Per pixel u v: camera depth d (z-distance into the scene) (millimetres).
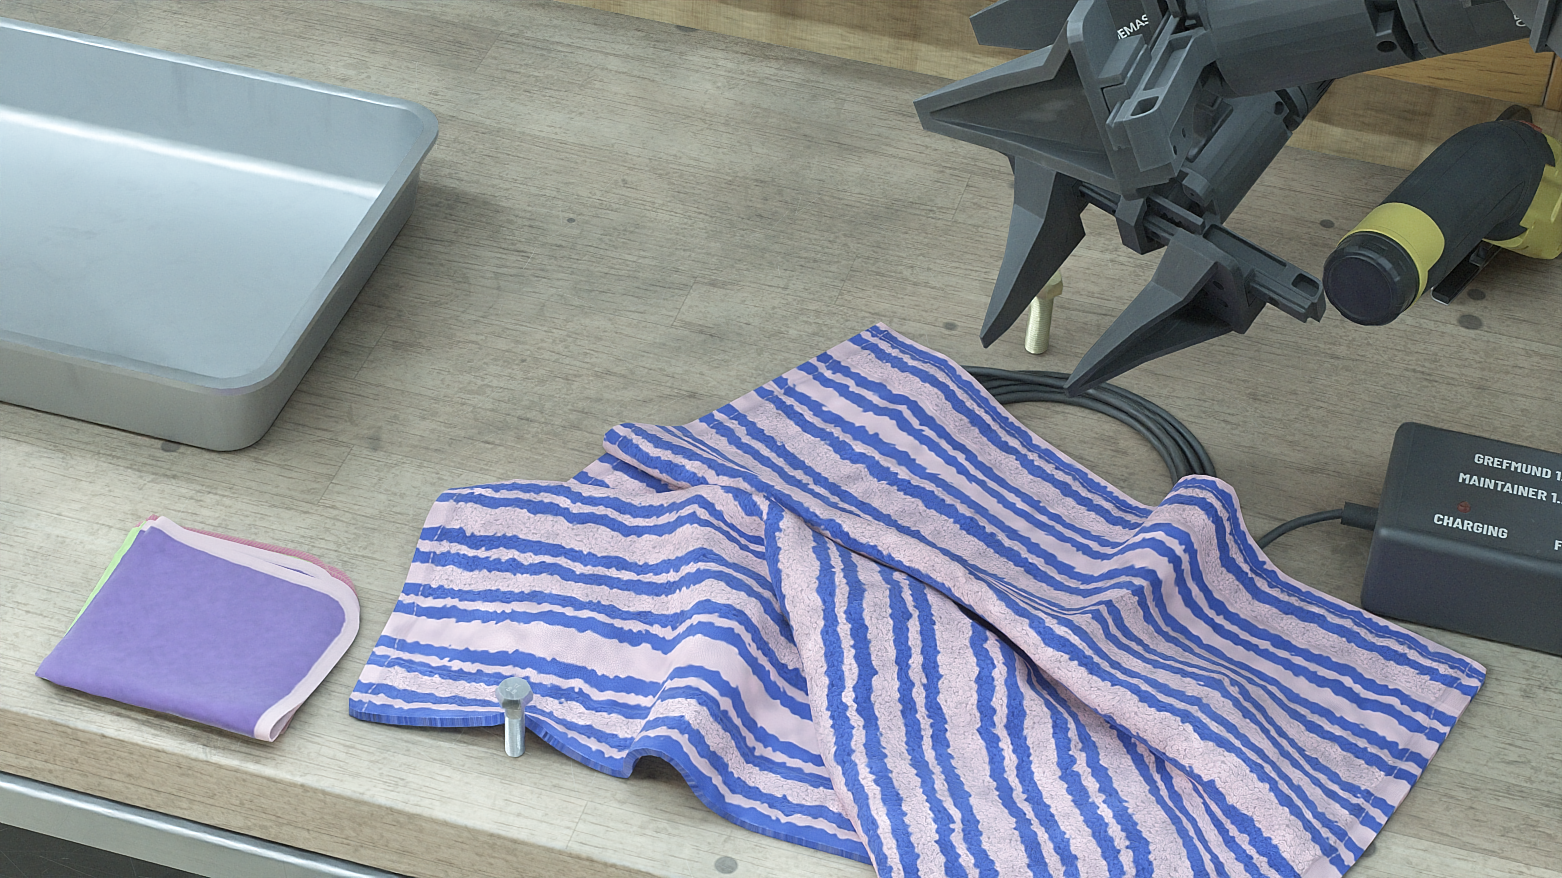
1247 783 1159
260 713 1177
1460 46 916
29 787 1222
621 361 1381
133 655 1208
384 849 1184
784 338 1400
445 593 1248
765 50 1585
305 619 1229
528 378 1368
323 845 1193
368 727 1197
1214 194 1248
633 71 1564
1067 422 1363
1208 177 1254
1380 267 1251
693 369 1379
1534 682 1248
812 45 1586
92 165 1476
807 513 1249
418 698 1204
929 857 1133
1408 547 1244
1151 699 1178
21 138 1491
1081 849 1141
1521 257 1476
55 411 1328
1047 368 1392
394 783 1175
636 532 1264
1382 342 1419
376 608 1249
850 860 1155
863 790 1156
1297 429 1366
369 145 1456
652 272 1433
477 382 1365
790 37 1587
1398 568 1252
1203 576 1262
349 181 1469
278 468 1313
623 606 1232
